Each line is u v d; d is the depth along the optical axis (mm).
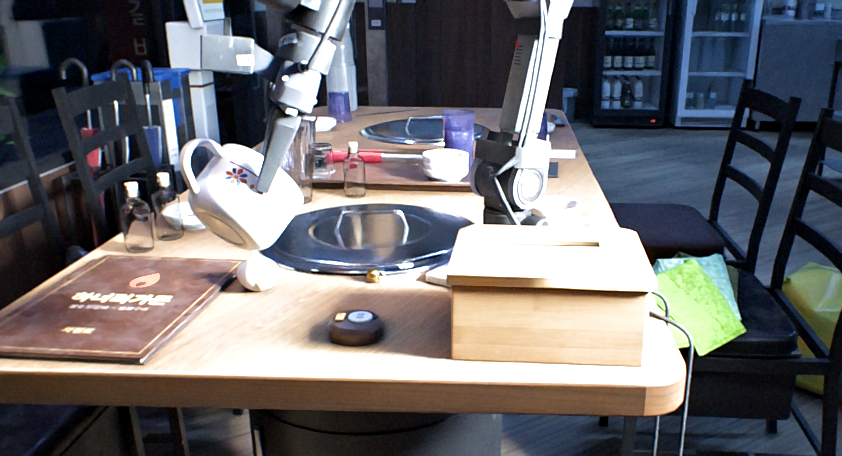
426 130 1993
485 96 4655
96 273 1000
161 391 769
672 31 6373
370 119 2222
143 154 2353
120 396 772
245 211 743
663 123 6507
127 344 804
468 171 1597
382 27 3380
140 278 984
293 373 766
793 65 5921
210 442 1917
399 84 4645
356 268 1029
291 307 923
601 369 780
